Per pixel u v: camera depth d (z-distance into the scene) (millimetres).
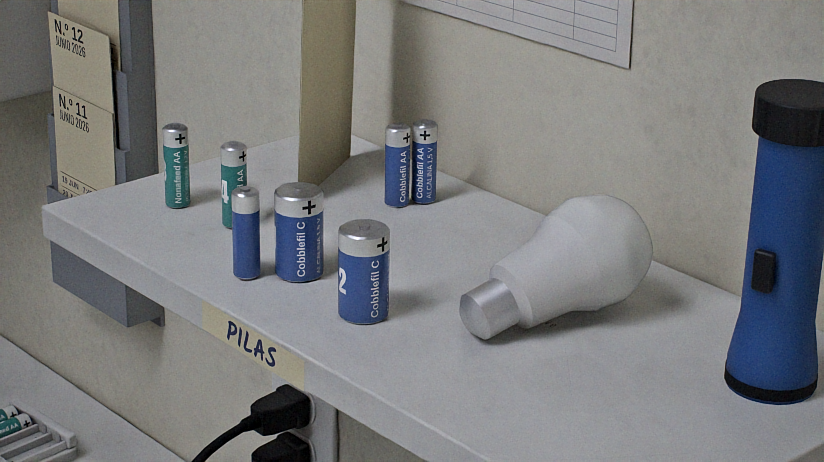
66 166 1379
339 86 1058
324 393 847
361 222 881
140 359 1433
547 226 877
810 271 795
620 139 964
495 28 1014
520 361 850
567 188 1005
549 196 1018
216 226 995
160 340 1401
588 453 771
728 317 899
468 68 1043
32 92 1405
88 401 1500
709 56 902
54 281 1436
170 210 1015
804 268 792
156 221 1000
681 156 934
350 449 1238
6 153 1519
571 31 969
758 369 811
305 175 1029
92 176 1352
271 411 1229
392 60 1094
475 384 827
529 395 818
